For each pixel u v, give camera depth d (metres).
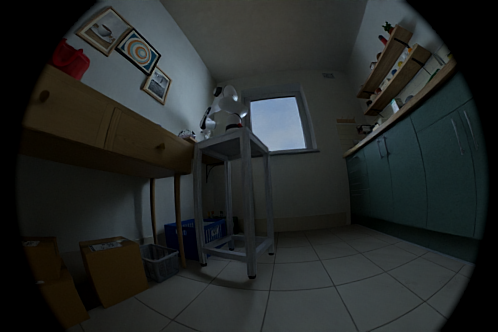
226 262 0.856
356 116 1.567
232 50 1.438
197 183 0.825
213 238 1.053
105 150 0.295
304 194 1.663
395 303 0.190
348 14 0.556
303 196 1.663
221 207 1.878
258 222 1.739
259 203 1.773
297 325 0.283
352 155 1.364
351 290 0.381
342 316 0.263
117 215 0.581
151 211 0.805
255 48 1.424
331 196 1.583
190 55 1.239
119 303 0.256
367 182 1.095
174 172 0.743
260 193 1.783
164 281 0.532
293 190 1.697
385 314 0.175
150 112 0.845
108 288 0.245
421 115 0.324
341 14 0.601
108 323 0.133
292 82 1.828
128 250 0.402
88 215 0.385
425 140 0.344
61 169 0.235
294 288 0.509
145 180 0.839
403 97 0.673
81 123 0.183
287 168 1.737
